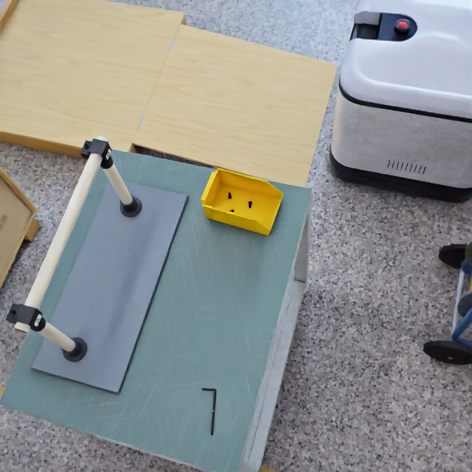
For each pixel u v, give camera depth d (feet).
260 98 8.352
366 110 6.255
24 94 8.559
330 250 7.440
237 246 4.899
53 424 6.906
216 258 4.874
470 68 5.970
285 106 8.315
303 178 7.890
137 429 4.371
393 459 6.363
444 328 6.884
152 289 4.778
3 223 7.247
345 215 7.618
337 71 8.583
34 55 8.851
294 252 4.823
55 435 6.851
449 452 6.333
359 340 6.931
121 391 4.501
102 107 8.311
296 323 7.096
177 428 4.343
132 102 8.291
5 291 7.685
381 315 7.027
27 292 7.645
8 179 7.110
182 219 5.059
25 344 4.741
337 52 8.726
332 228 7.562
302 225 4.923
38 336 4.757
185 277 4.834
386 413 6.564
